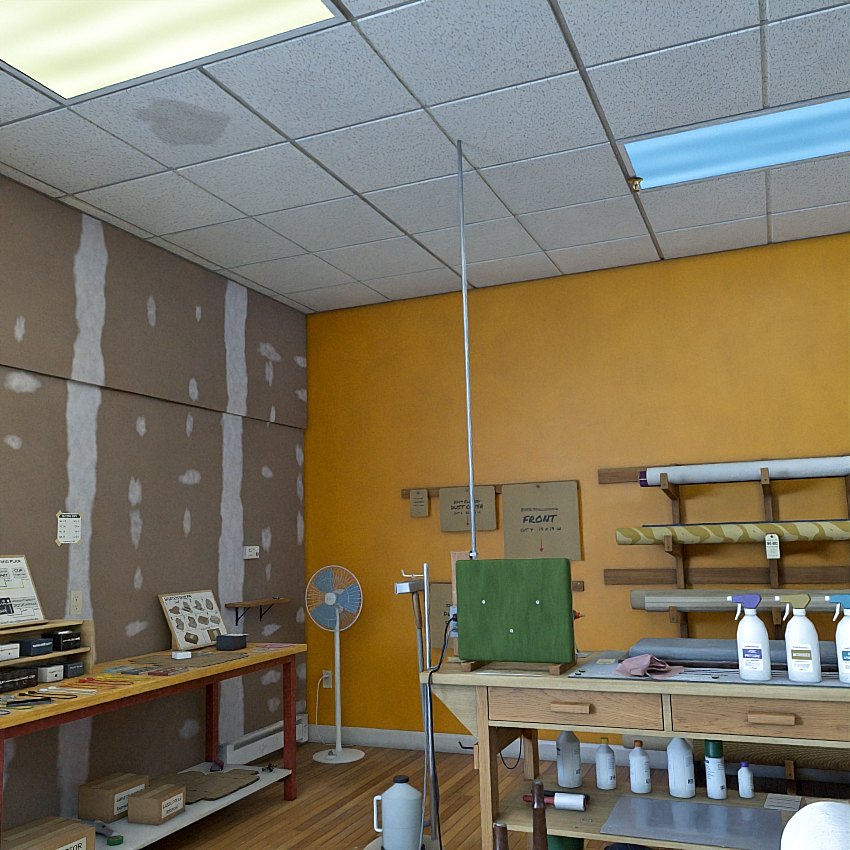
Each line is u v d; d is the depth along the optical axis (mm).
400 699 5485
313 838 3835
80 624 3732
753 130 3500
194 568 4772
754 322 4879
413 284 5470
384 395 5782
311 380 6028
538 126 3410
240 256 4844
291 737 4440
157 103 3150
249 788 4098
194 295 4921
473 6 2627
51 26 2671
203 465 4921
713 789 3014
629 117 3357
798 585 4634
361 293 5635
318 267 5077
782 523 4270
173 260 4768
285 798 4412
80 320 4080
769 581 4677
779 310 4833
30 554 3736
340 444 5875
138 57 2854
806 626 2530
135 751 4234
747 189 4099
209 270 5065
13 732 2863
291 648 4417
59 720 3047
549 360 5343
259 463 5461
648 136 3513
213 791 4024
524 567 2958
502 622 2964
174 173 3744
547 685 2776
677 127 3466
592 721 2735
